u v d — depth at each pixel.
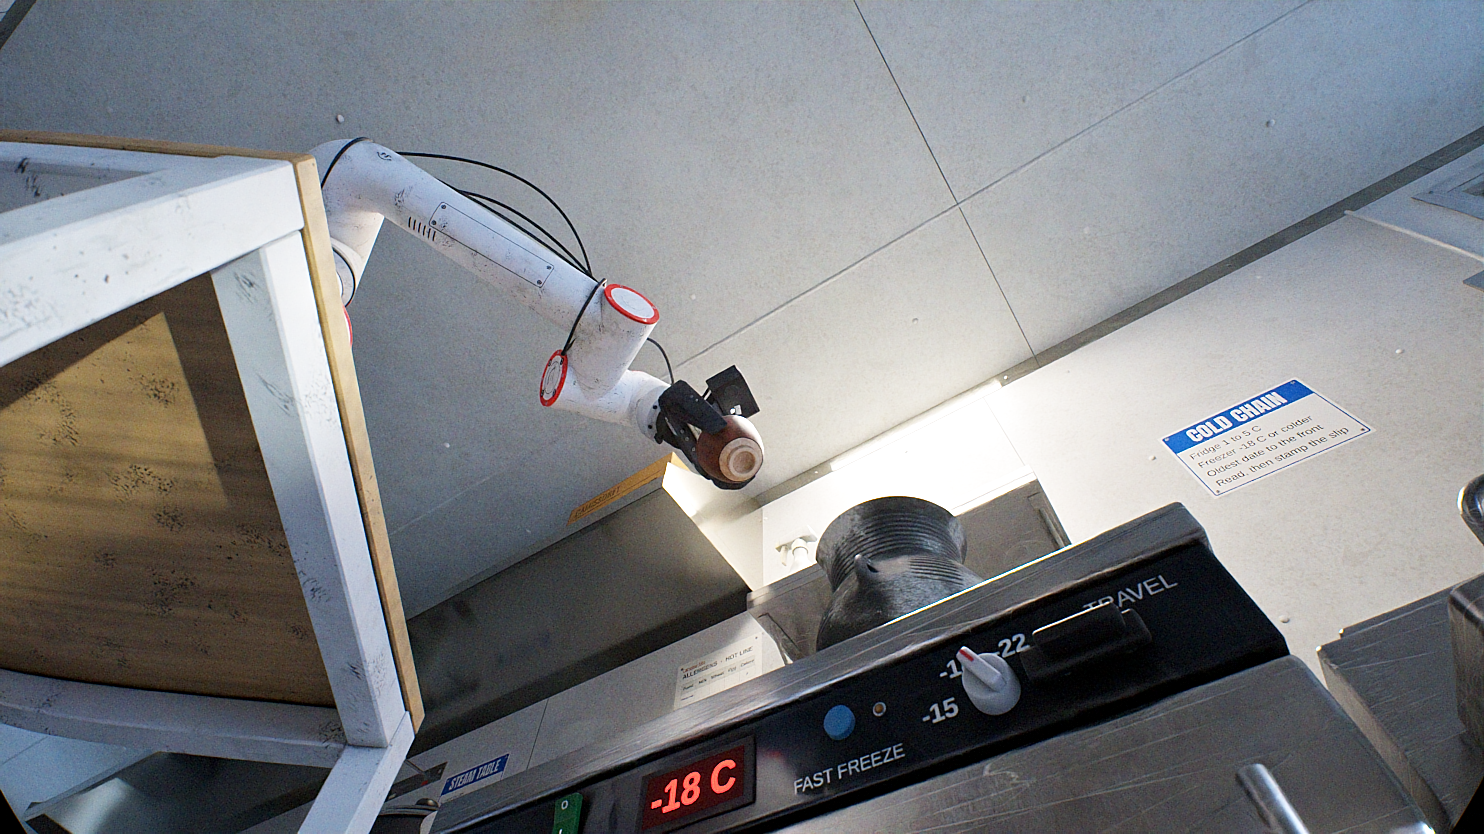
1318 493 0.932
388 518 1.874
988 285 1.497
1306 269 1.276
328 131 1.387
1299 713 0.272
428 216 0.801
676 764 0.435
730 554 1.390
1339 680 0.358
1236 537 0.951
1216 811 0.263
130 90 1.334
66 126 1.365
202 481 0.342
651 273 1.529
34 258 0.168
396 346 1.633
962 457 1.421
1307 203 1.376
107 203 0.196
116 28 1.272
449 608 1.497
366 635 0.364
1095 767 0.300
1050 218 1.429
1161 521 0.371
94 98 1.339
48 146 0.257
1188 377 1.235
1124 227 1.425
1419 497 0.851
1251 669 0.296
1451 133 1.300
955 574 0.518
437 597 1.466
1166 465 1.114
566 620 1.506
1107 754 0.302
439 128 1.387
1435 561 0.785
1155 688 0.314
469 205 0.823
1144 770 0.288
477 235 0.809
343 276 0.817
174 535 0.360
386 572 0.378
